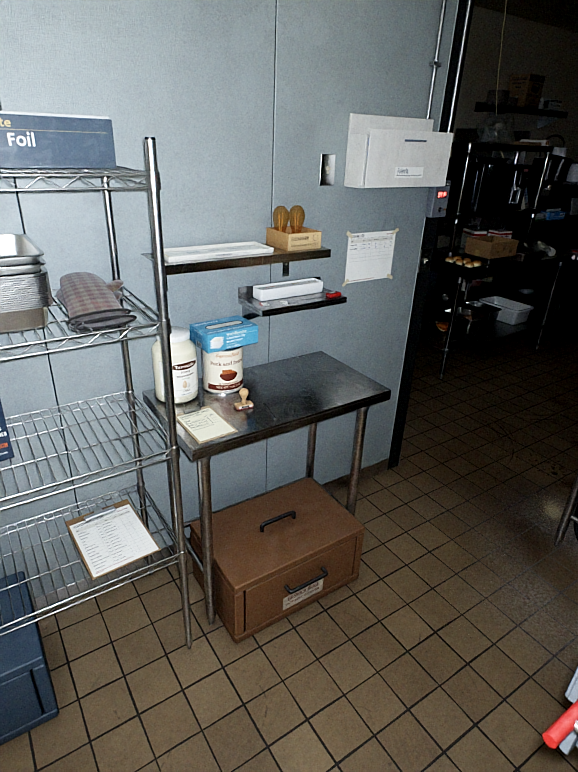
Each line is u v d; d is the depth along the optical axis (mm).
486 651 1938
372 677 1827
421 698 1764
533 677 1849
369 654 1909
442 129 2190
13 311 1170
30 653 1538
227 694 1753
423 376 4222
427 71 2027
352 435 2681
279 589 1935
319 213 2008
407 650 1930
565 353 4817
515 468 3054
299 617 2046
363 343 2447
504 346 4929
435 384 4089
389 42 1881
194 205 1714
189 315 1867
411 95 2030
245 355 2082
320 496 2267
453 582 2239
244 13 1562
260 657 1883
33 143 1143
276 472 2466
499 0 5477
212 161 1689
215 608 1967
